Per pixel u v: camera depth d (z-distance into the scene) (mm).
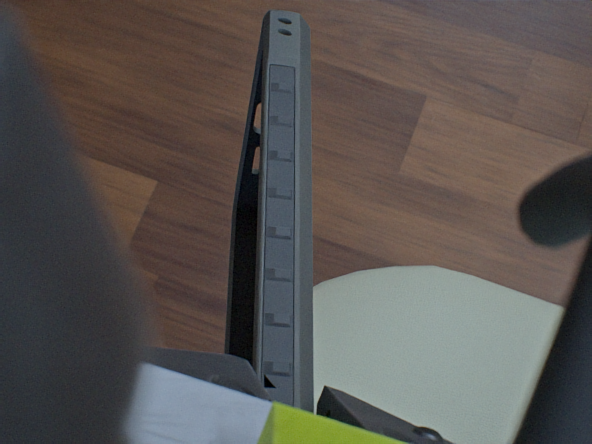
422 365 496
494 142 1266
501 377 494
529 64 1302
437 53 1307
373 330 505
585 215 87
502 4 1331
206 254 1218
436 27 1319
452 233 1227
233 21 1322
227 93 1288
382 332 504
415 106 1282
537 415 81
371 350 500
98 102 1284
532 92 1289
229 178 1250
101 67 1301
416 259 1216
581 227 94
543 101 1285
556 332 82
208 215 1234
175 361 209
